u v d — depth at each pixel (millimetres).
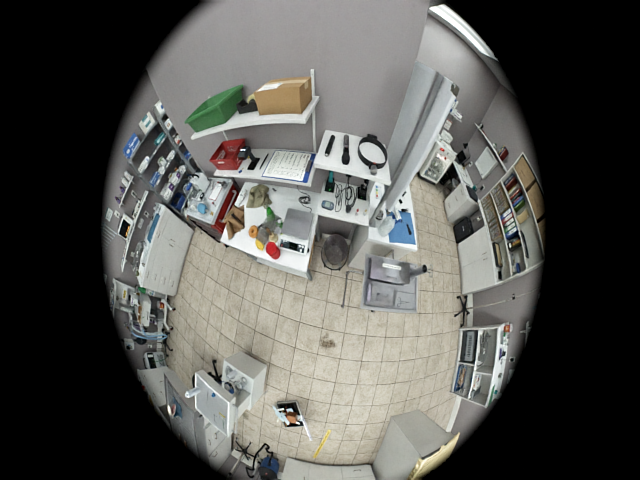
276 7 178
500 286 781
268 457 565
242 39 271
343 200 959
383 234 963
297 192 1192
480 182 1421
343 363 1357
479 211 1483
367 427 921
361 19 212
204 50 236
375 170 540
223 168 779
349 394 1177
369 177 566
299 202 1153
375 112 541
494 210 978
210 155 967
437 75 198
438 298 1598
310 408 1092
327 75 447
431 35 601
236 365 943
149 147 748
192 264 1740
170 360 917
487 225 1129
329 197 966
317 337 1489
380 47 288
